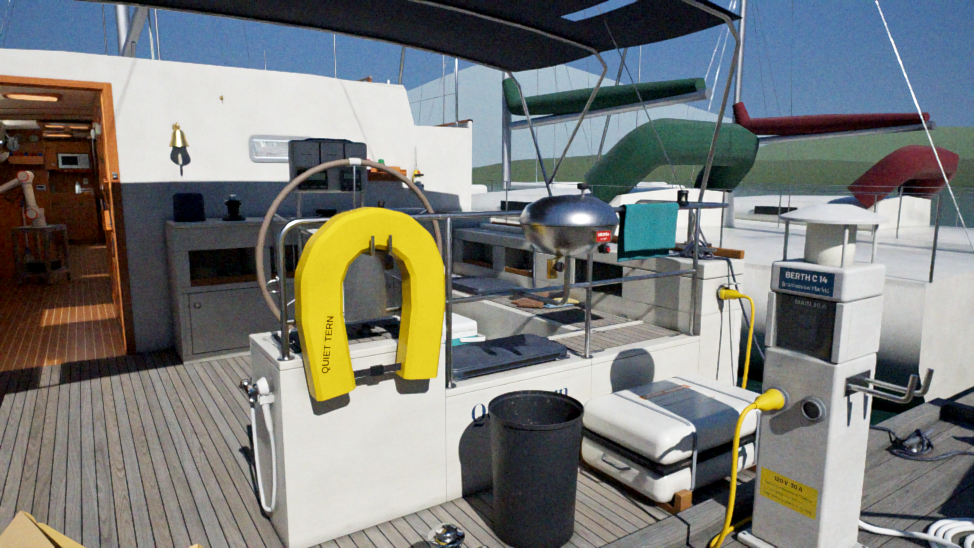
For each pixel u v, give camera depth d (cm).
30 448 282.4
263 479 228.3
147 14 713.4
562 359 269.3
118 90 406.8
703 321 309.8
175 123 427.7
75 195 1116.8
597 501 237.4
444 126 598.5
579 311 365.7
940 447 285.7
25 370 395.8
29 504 234.2
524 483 200.5
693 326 309.2
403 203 531.8
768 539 204.5
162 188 428.6
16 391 357.1
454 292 425.8
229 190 452.8
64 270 731.8
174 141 417.2
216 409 330.2
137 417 319.0
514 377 246.8
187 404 337.4
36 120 761.2
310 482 204.4
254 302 428.8
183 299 403.7
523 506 202.2
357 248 191.3
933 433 301.3
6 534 151.5
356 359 207.7
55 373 389.9
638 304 343.3
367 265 207.2
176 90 425.3
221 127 444.2
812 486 190.1
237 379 379.2
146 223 426.1
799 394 191.1
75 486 247.9
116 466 265.1
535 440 196.8
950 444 288.9
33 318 540.5
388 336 225.7
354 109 496.8
